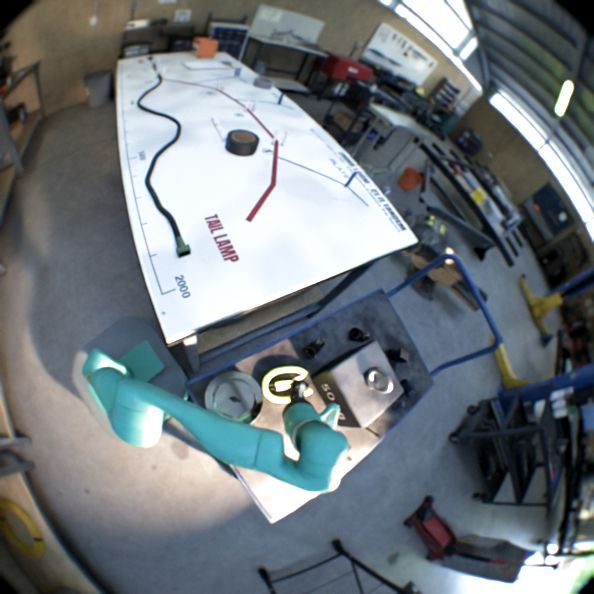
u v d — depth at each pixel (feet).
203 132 2.325
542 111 9.845
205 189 1.994
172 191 1.868
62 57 2.789
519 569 1.515
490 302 8.794
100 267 4.033
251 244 1.930
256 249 1.928
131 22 3.230
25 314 2.980
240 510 3.299
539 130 12.907
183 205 1.852
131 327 3.068
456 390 6.072
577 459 5.609
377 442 2.676
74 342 3.343
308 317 5.248
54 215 3.881
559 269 16.512
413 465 4.712
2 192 2.742
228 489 3.413
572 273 15.488
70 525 1.838
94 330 3.593
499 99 14.809
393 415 2.874
